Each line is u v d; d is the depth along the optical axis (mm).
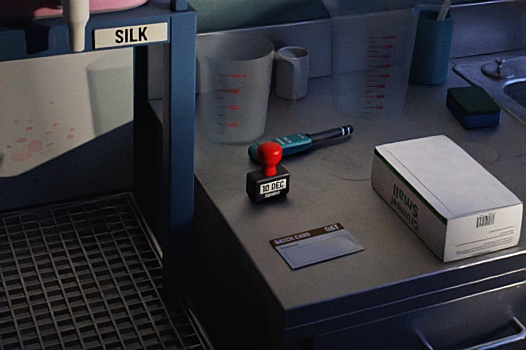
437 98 1845
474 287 1390
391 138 1689
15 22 1267
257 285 1332
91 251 1643
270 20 1824
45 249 1585
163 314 1497
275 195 1481
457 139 1704
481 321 1430
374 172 1524
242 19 1798
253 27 1797
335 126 1713
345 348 1330
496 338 1456
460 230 1362
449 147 1534
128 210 1741
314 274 1324
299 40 1846
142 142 1787
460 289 1379
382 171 1499
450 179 1446
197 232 1675
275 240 1385
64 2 1220
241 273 1493
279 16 1830
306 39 1852
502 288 1428
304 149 1617
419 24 1860
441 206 1377
